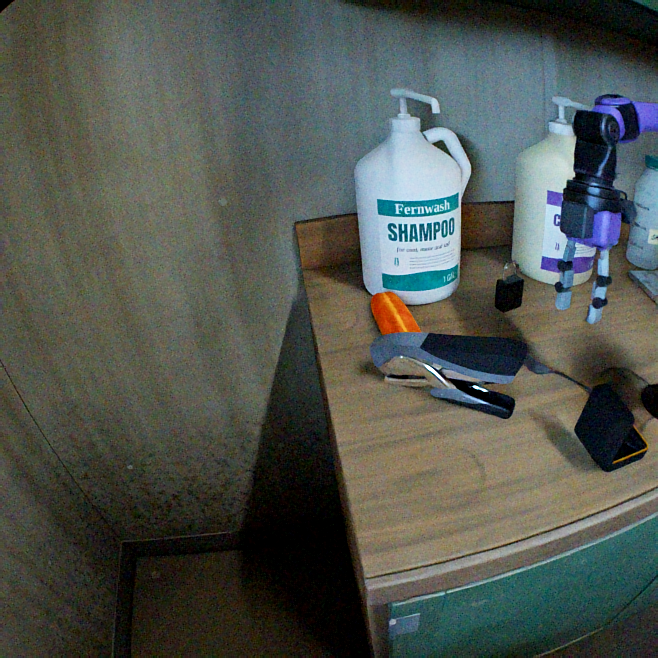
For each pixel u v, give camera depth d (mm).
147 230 727
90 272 751
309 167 711
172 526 1259
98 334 835
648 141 717
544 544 366
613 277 717
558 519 377
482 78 634
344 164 716
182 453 1074
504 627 568
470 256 801
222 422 1030
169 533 1281
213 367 933
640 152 735
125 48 509
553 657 953
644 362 531
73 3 415
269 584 1256
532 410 491
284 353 940
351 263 813
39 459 927
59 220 672
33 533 816
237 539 1329
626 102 340
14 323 773
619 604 722
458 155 601
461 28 569
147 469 1093
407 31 570
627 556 505
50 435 974
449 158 583
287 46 568
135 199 687
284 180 719
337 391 549
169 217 722
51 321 793
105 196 669
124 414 971
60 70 496
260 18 527
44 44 450
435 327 633
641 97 648
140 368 903
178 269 786
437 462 451
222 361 928
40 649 667
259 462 1131
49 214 659
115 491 1131
